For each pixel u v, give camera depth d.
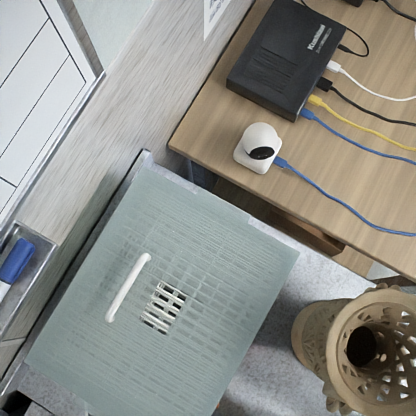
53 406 0.788
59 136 0.477
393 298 0.527
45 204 0.575
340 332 0.524
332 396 0.579
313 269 0.824
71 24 0.391
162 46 0.659
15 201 0.465
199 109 0.947
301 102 0.895
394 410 0.505
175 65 0.751
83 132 0.570
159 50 0.657
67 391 0.793
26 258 0.465
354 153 0.924
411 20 0.977
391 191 0.909
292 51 0.915
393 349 0.581
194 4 0.687
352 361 0.717
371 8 0.983
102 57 0.515
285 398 0.785
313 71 0.906
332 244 1.528
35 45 0.366
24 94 0.387
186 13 0.676
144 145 0.820
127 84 0.617
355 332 0.728
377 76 0.954
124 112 0.658
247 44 0.920
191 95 0.932
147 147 0.843
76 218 0.699
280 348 0.800
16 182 0.449
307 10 0.931
